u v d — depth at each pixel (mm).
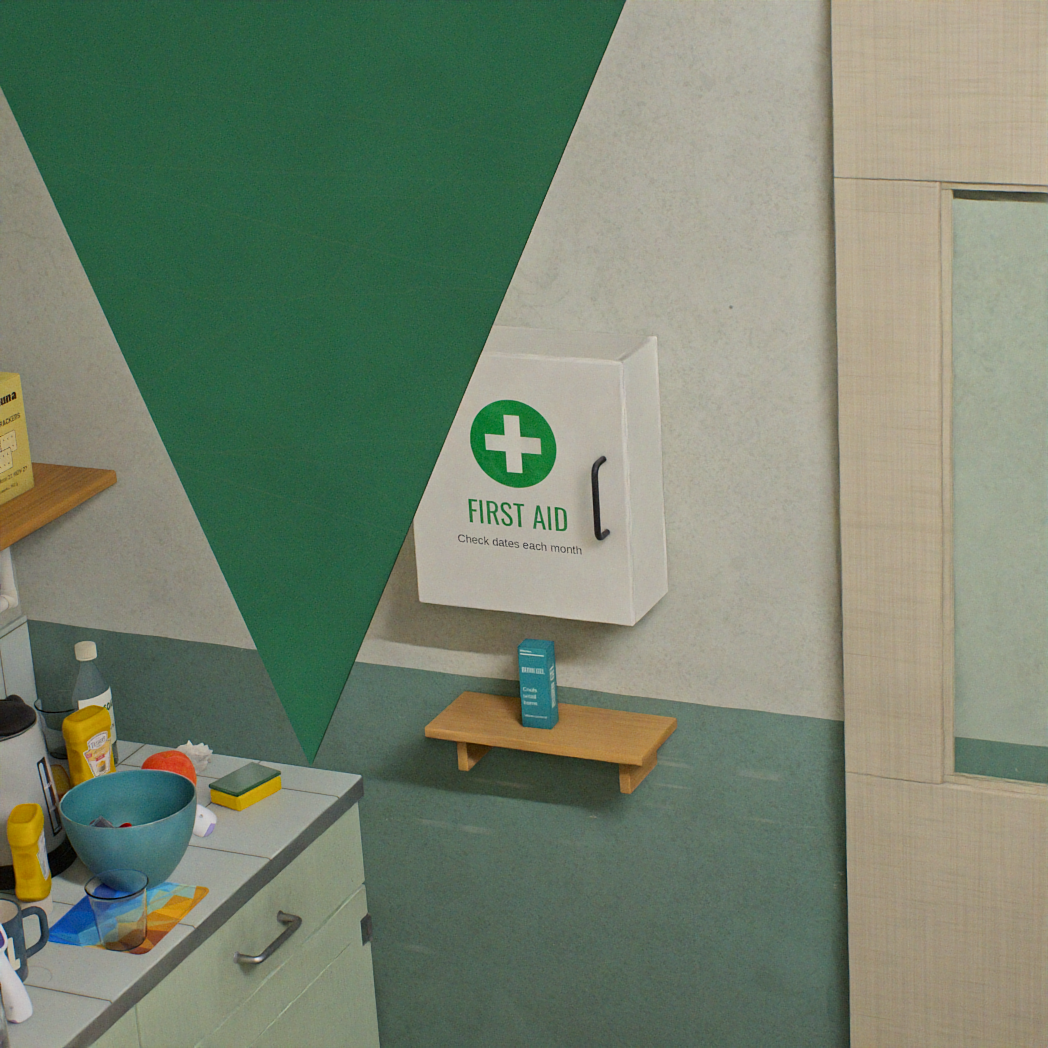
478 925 3871
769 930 3665
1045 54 3042
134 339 412
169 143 399
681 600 3543
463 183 378
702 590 3525
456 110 376
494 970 3887
